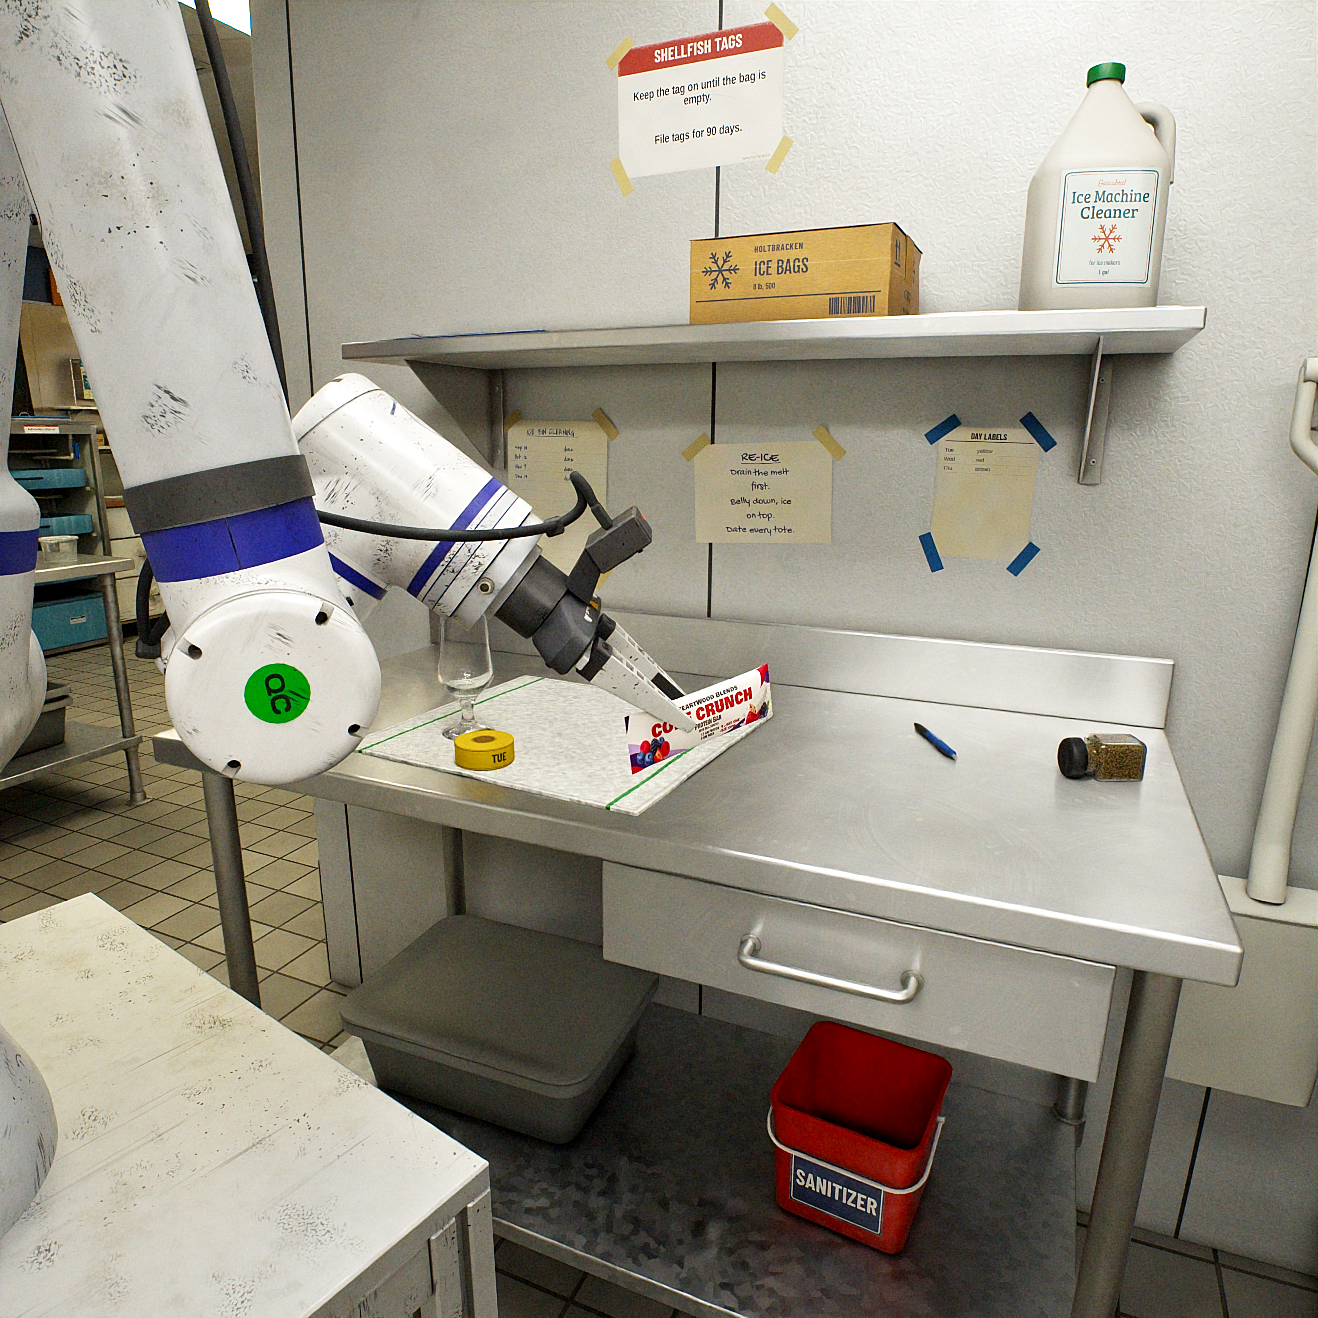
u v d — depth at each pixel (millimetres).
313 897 2528
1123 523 1239
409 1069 1405
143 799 3169
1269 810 1183
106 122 367
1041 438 1253
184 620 435
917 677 1378
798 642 1444
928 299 1277
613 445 1527
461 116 1506
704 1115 1407
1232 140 1090
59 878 2609
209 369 406
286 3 1595
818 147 1290
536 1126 1337
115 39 363
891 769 1097
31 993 577
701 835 911
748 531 1459
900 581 1382
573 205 1461
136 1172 435
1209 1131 1371
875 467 1360
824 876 840
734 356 1319
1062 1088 1387
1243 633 1207
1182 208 1128
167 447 407
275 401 438
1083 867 843
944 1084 1214
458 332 1601
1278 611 1184
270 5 1611
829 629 1424
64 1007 563
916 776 1074
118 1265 383
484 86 1477
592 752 1136
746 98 1310
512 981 1502
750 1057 1543
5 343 502
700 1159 1318
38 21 351
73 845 2825
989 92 1187
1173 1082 1378
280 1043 535
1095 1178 1465
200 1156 447
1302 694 1130
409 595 1777
